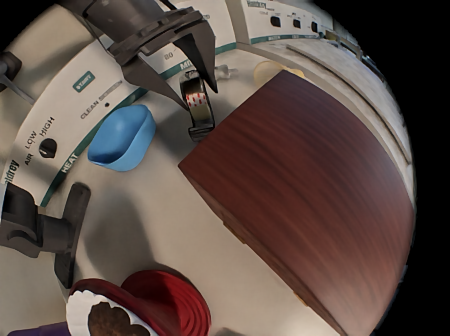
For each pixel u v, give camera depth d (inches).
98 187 8.73
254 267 4.91
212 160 2.16
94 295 2.74
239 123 2.19
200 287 5.34
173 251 6.10
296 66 6.95
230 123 2.24
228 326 4.44
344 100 4.85
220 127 2.28
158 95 9.52
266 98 2.15
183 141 7.44
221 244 5.57
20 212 4.14
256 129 2.06
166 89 4.42
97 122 9.70
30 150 6.86
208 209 6.11
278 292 4.26
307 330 2.99
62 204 10.17
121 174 8.26
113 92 8.50
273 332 3.66
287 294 4.08
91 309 3.46
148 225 6.80
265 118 2.06
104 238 7.50
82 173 9.97
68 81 5.54
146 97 9.97
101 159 8.30
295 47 6.41
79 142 9.93
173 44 7.14
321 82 5.91
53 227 6.70
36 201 10.24
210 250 5.65
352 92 4.04
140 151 6.91
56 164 9.69
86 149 10.82
